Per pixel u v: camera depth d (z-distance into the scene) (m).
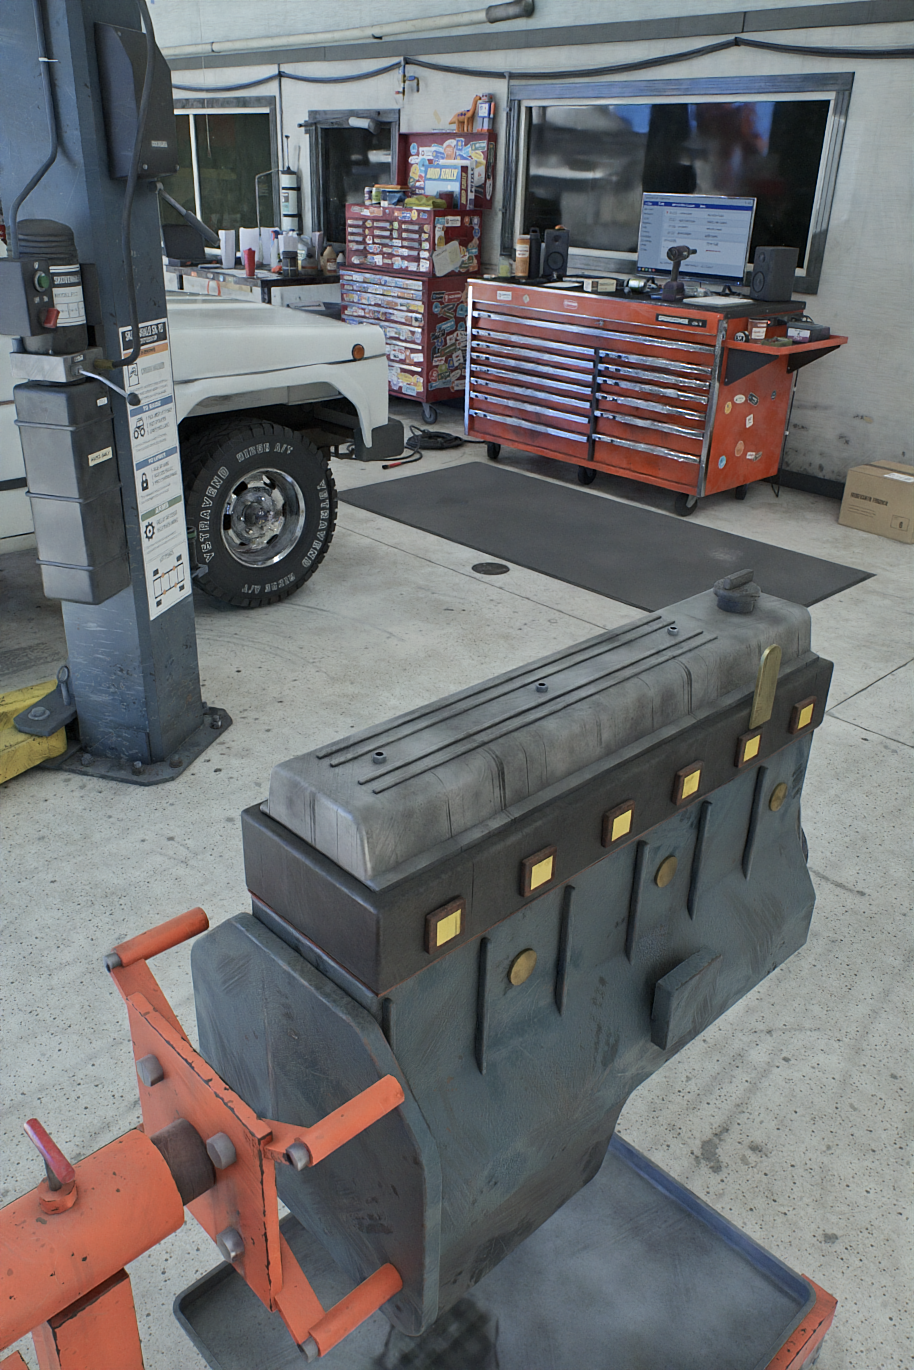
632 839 1.132
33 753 3.143
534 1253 1.633
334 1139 0.837
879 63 5.291
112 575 2.816
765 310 5.360
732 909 1.355
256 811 1.002
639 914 1.198
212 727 3.437
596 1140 1.305
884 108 5.333
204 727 3.442
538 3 6.595
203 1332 1.511
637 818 1.123
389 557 5.015
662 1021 1.217
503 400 6.354
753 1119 2.096
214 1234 1.003
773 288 5.511
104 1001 2.341
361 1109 0.858
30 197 2.576
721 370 5.279
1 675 3.780
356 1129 0.851
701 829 1.249
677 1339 1.520
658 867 1.215
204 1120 0.933
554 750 1.032
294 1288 0.953
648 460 5.753
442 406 8.161
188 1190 0.932
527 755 1.007
